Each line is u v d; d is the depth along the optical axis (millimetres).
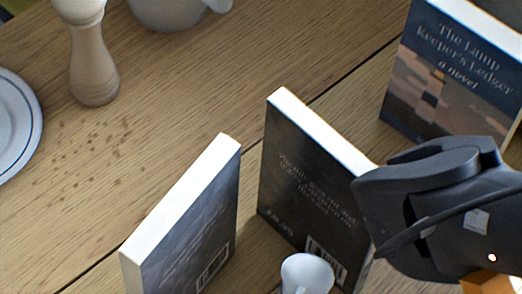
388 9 1038
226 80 994
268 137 786
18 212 921
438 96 870
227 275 886
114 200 926
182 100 982
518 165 941
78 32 882
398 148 951
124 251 680
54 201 926
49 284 884
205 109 976
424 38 827
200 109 976
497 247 543
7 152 938
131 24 1031
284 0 1046
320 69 999
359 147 952
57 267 892
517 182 545
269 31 1025
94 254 898
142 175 939
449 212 505
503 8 1024
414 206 612
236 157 729
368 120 968
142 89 989
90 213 919
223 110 975
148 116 973
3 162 932
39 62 1008
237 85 990
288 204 843
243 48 1014
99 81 947
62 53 1013
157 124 968
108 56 941
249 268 890
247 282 883
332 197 764
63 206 923
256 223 912
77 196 929
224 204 773
